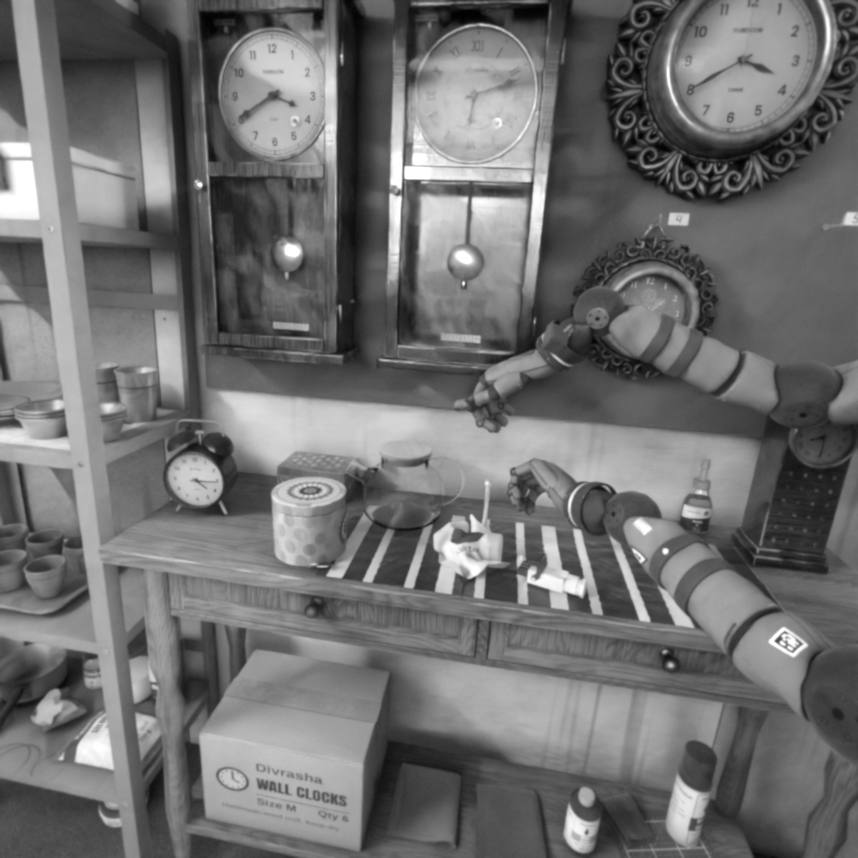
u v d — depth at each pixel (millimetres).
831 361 851
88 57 913
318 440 1054
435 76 774
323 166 799
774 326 851
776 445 785
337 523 753
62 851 1071
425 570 750
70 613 950
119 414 854
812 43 699
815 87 694
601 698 1098
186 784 931
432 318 927
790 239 816
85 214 788
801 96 702
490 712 1153
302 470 948
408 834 945
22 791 1187
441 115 787
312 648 1189
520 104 765
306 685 1022
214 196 868
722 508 954
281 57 801
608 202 846
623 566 785
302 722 938
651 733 1100
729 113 737
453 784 1034
